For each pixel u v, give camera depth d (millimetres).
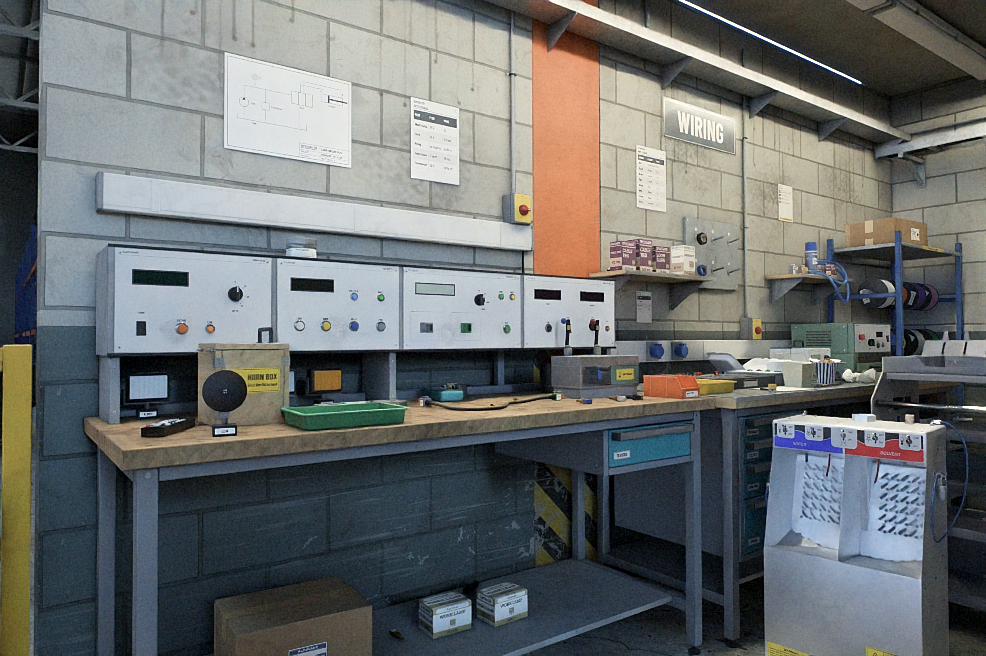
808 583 2119
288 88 2207
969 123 4418
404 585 2433
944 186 4531
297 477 2207
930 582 1973
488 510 2660
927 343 3004
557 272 2899
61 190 1833
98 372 1877
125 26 1933
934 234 4577
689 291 3247
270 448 1458
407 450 1702
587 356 2386
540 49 2864
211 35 2072
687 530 2399
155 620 1355
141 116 1953
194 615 2014
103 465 1818
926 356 2844
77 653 1836
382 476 2389
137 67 1949
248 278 1875
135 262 1709
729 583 2431
